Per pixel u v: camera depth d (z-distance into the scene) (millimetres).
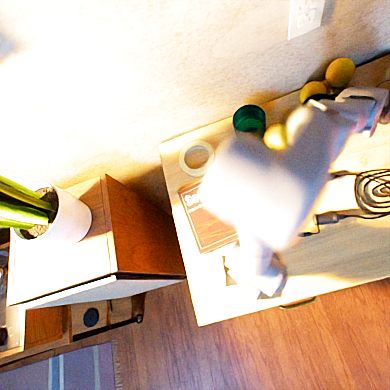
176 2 449
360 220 576
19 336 793
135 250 781
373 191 588
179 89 634
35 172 789
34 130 634
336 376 1140
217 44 546
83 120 645
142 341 1406
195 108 713
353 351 1151
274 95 747
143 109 665
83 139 710
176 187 728
